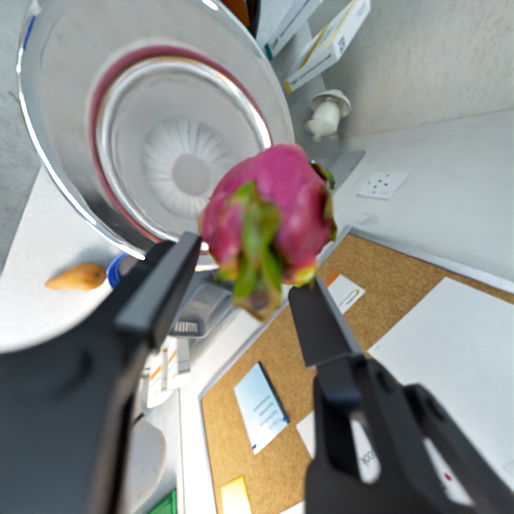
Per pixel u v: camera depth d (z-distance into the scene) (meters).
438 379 0.194
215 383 0.479
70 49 0.066
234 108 0.130
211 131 0.217
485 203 0.234
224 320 0.572
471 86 0.264
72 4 0.060
